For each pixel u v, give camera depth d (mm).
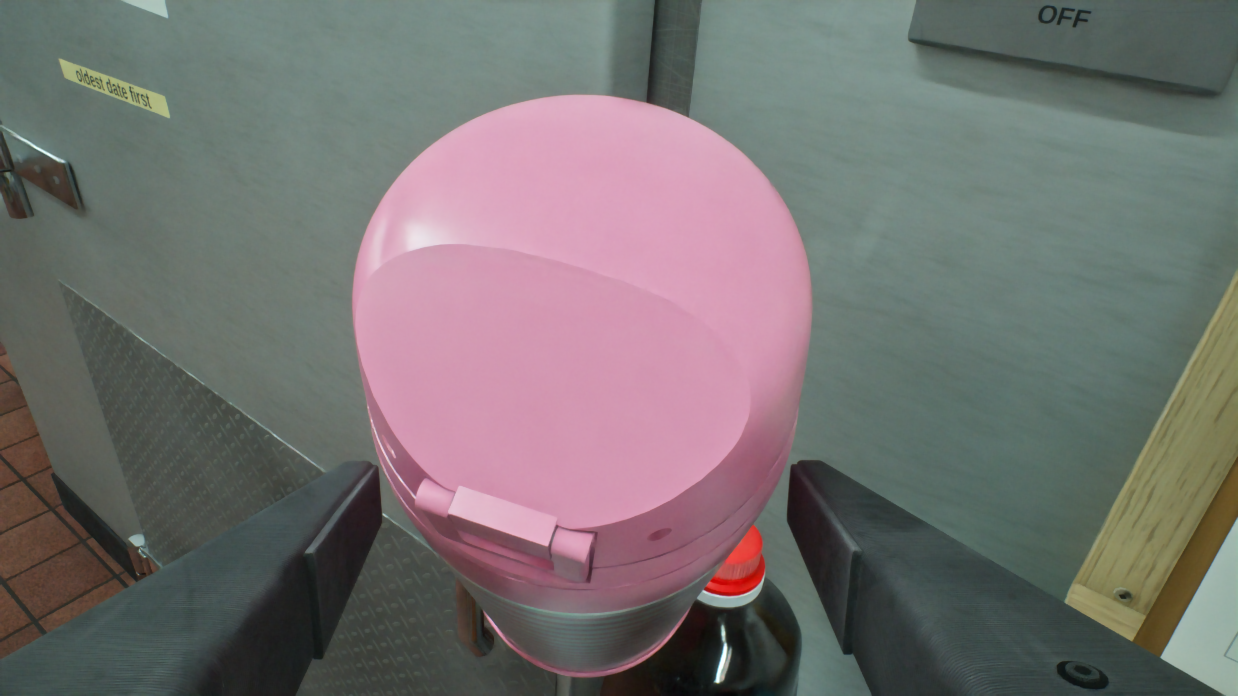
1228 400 340
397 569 831
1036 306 384
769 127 434
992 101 362
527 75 467
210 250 819
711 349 92
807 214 440
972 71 363
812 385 481
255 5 607
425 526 117
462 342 96
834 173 421
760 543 325
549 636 163
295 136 642
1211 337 335
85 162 932
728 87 440
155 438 1168
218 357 914
